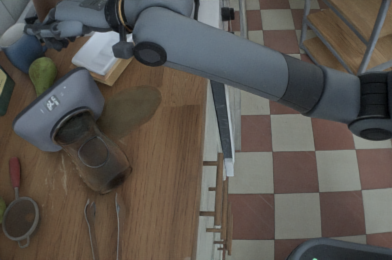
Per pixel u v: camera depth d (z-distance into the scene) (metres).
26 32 0.441
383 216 1.128
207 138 0.695
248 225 1.239
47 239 0.424
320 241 0.924
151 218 0.418
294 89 0.390
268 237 1.196
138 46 0.360
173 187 0.437
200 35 0.365
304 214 1.216
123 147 0.487
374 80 0.389
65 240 0.419
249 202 1.291
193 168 0.447
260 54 0.380
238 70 0.378
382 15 0.917
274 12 1.877
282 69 0.383
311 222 1.191
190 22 0.368
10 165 0.484
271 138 1.430
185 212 0.415
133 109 0.522
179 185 0.437
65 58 0.629
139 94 0.537
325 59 1.535
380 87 0.381
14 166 0.481
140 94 0.536
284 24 1.806
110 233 0.415
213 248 0.833
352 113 0.394
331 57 1.535
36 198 0.464
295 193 1.272
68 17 0.430
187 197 0.426
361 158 1.287
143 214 0.423
